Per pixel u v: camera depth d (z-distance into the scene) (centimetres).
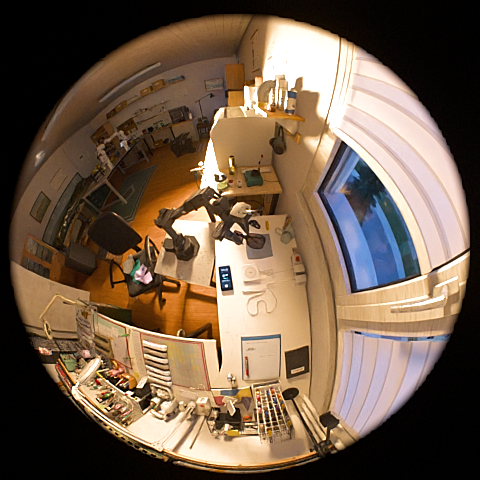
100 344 48.0
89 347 45.5
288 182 82.2
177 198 207.9
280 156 85.2
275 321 63.9
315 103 26.8
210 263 89.0
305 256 71.7
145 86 110.6
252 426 20.6
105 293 143.0
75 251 112.7
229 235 41.0
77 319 54.1
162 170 255.7
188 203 39.6
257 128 69.3
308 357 51.0
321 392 29.4
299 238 78.5
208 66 111.1
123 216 206.5
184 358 57.9
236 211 33.1
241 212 32.5
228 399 40.2
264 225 88.1
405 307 7.7
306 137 45.0
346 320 31.6
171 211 51.8
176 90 164.4
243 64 72.5
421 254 6.9
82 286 145.9
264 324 63.7
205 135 287.8
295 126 47.1
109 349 49.4
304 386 42.1
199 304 139.4
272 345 57.4
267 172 97.0
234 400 39.3
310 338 57.1
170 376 50.4
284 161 80.3
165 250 93.9
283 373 49.2
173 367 54.2
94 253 168.2
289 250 80.1
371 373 9.8
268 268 76.5
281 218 89.7
